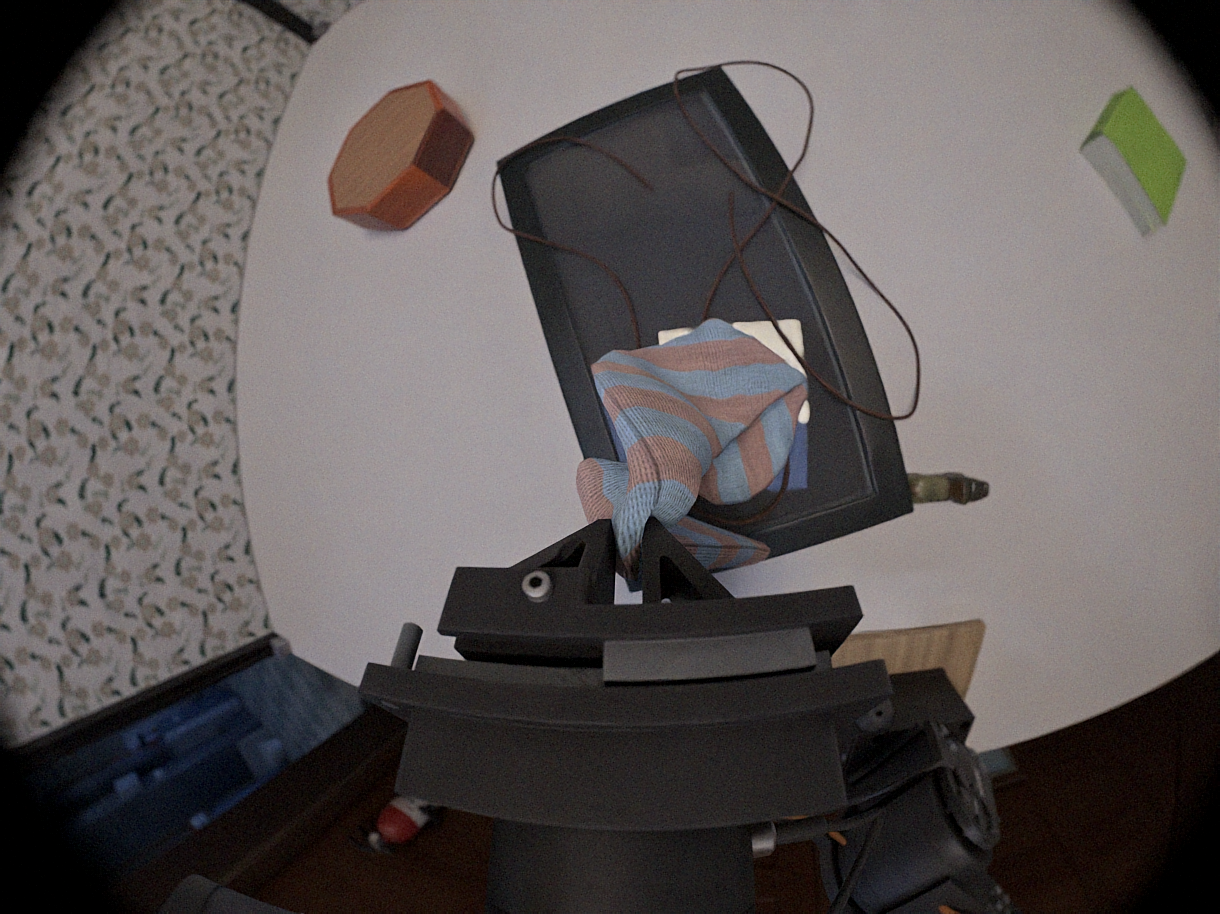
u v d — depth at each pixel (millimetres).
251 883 322
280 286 414
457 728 61
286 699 2063
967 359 228
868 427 230
